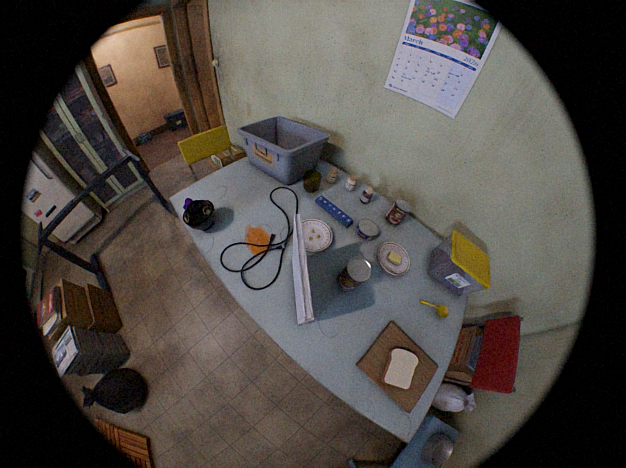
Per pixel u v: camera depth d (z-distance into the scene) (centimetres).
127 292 96.2
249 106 106.0
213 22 60.9
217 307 106.1
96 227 122.7
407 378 33.1
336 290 49.7
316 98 70.4
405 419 27.9
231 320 102.7
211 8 51.1
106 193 127.9
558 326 28.4
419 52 31.0
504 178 36.0
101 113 74.5
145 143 239.8
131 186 147.7
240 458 49.6
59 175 61.9
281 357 93.4
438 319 45.7
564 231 22.7
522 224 36.8
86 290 65.4
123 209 142.7
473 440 29.1
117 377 48.6
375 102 54.6
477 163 41.4
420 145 54.0
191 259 123.4
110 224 128.5
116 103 154.6
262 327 41.4
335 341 41.2
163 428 49.2
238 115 122.6
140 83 166.6
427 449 34.3
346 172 90.4
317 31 43.9
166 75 194.0
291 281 50.0
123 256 112.4
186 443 47.7
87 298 62.9
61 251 56.4
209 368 81.9
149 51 135.1
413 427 26.1
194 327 95.1
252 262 52.0
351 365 37.5
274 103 89.6
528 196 31.2
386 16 27.3
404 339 40.7
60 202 69.5
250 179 74.6
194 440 50.6
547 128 16.7
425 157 55.5
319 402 78.3
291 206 67.2
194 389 71.6
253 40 61.7
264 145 59.5
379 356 37.9
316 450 58.3
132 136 221.4
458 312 47.2
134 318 87.0
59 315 34.7
